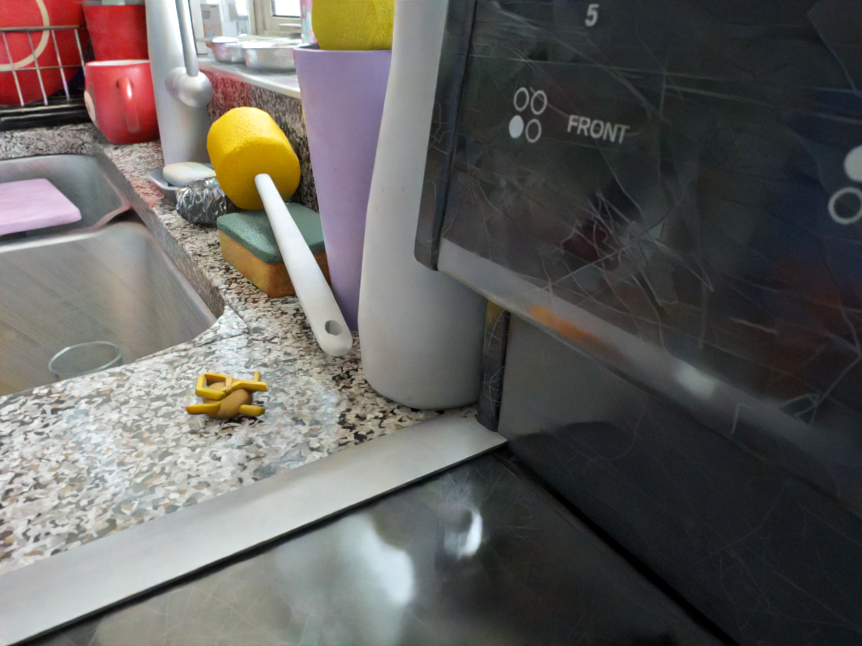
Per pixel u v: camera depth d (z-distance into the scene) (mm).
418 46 246
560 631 181
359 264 350
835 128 107
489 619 184
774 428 121
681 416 180
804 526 155
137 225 668
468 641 178
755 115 118
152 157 792
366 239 287
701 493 179
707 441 174
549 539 211
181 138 672
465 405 304
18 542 232
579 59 152
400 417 299
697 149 128
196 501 250
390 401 311
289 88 531
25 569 216
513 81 171
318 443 282
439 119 199
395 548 208
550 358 223
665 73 133
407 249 269
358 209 334
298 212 475
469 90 187
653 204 138
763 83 116
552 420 229
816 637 158
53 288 668
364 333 300
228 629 182
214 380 309
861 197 104
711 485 176
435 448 251
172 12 629
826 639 155
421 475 236
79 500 251
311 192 560
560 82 157
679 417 180
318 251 421
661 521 194
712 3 123
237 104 679
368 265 287
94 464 271
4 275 641
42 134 964
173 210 593
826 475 114
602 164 149
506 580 197
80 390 322
